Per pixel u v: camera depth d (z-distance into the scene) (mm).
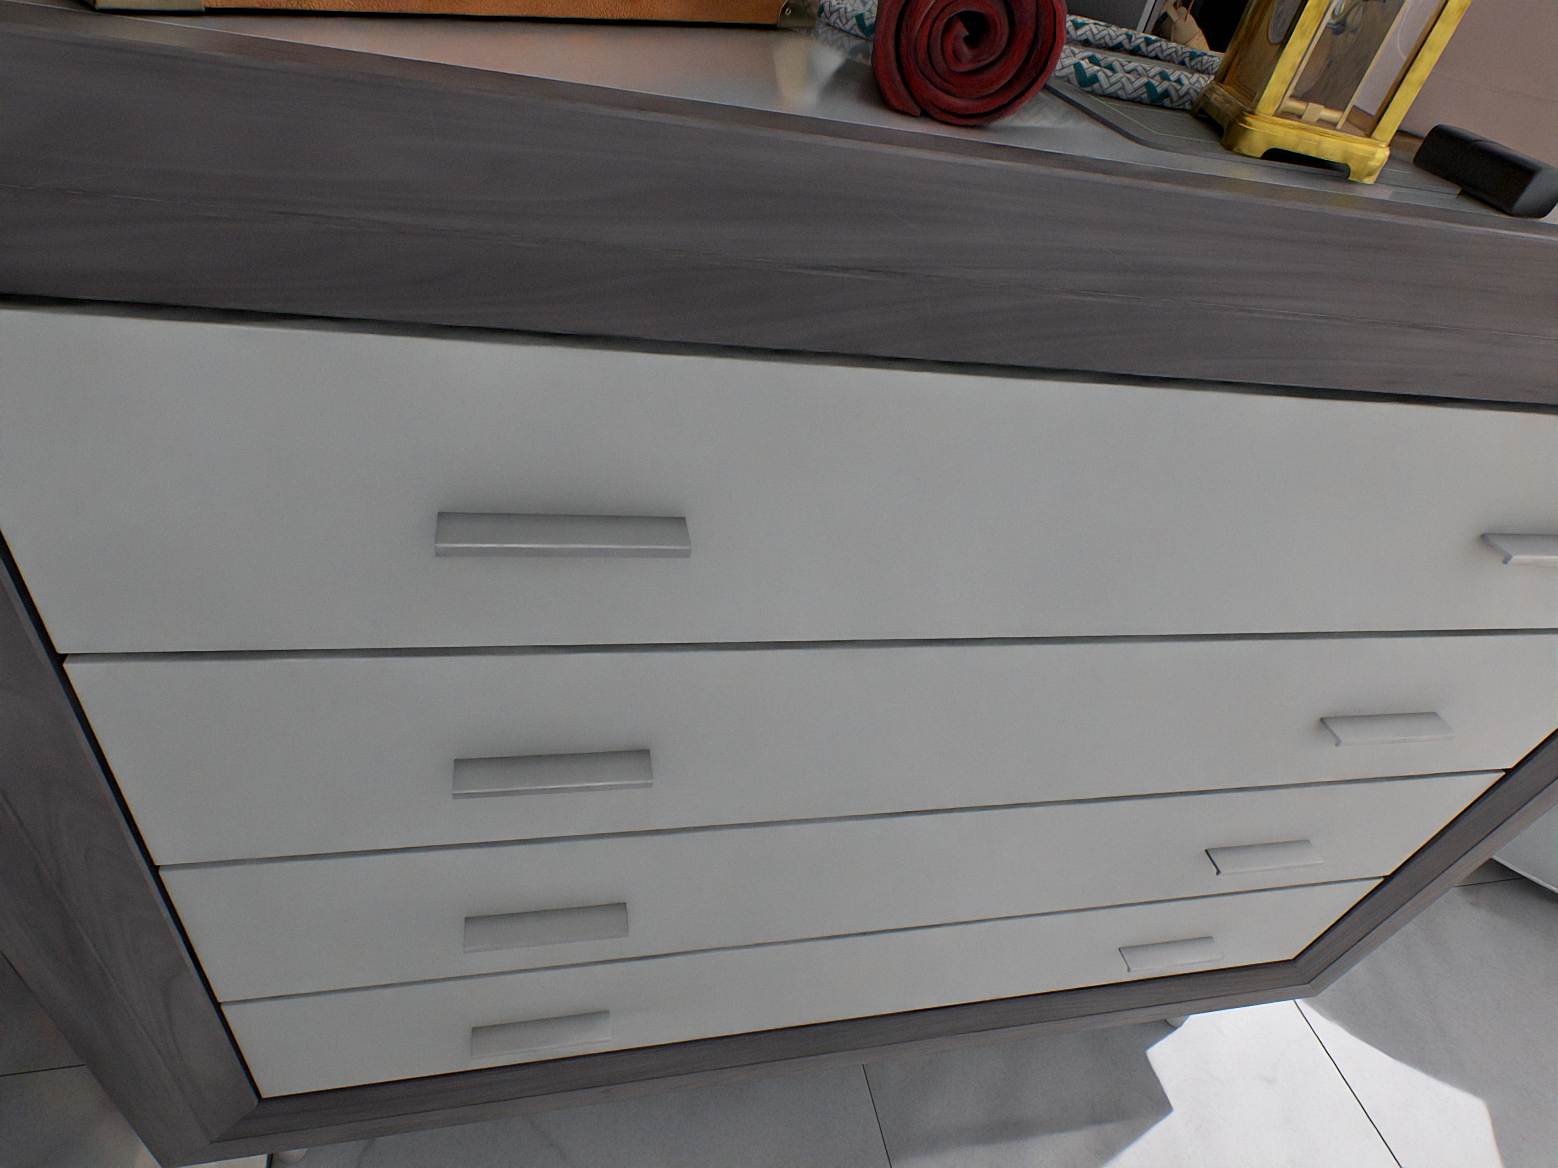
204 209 265
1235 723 595
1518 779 733
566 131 269
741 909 630
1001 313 343
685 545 374
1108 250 331
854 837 595
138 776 428
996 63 325
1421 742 665
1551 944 1325
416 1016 640
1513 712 662
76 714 395
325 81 249
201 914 510
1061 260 330
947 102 328
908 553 430
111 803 433
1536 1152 1081
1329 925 885
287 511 349
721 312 323
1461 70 475
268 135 255
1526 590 558
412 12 303
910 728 526
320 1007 605
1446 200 392
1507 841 801
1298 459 440
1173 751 603
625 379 340
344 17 295
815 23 433
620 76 300
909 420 378
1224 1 1788
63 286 277
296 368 312
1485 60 471
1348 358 395
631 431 355
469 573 386
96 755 414
